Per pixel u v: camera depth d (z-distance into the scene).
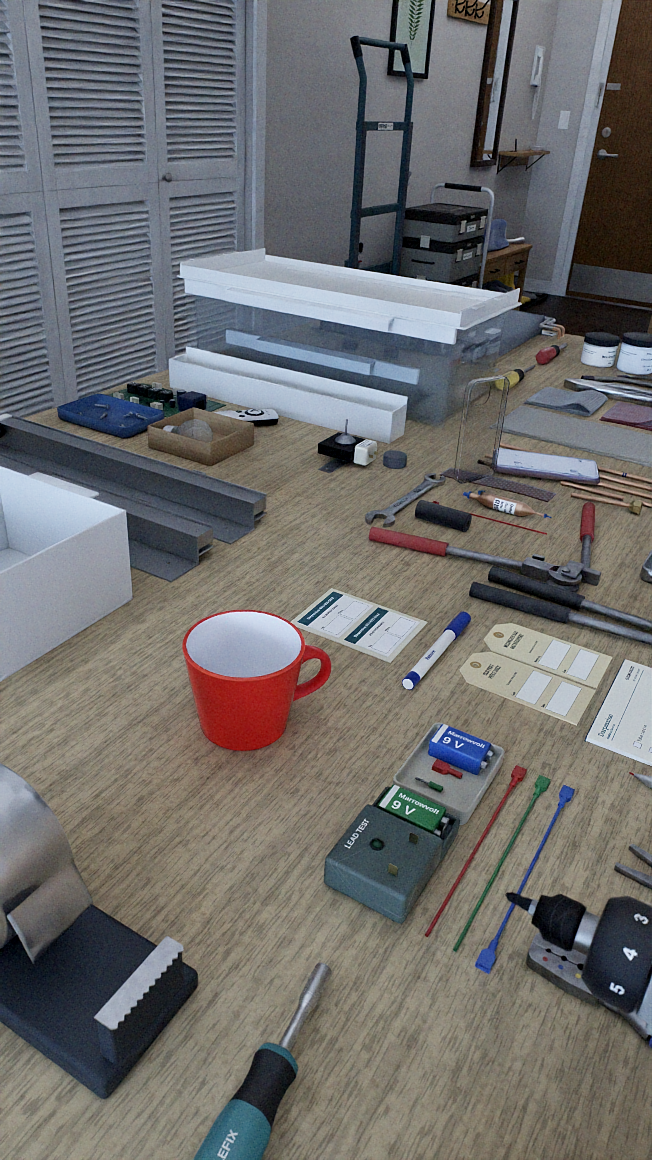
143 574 0.925
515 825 0.631
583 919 0.351
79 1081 0.449
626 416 1.473
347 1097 0.453
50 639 0.788
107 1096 0.443
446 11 4.410
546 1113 0.451
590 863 0.603
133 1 2.721
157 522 0.956
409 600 0.906
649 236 5.995
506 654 0.824
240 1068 0.464
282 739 0.701
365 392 1.353
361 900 0.555
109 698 0.736
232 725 0.665
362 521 1.068
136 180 2.940
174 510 1.063
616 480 1.219
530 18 5.375
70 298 2.848
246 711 0.654
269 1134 0.423
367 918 0.553
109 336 3.058
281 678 0.647
